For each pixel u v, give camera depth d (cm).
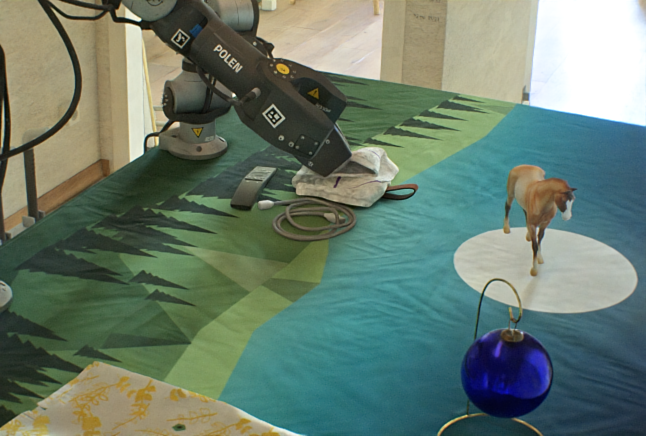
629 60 559.4
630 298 161.6
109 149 409.0
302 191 188.4
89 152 404.0
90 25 388.6
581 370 144.2
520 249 175.2
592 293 162.8
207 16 150.1
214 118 205.6
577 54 565.2
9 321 152.0
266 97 148.4
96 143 407.2
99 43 393.5
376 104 233.7
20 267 166.1
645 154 212.7
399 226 181.7
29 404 134.6
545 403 137.3
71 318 153.3
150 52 549.6
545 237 179.2
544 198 163.6
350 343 149.4
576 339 151.1
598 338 151.4
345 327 153.1
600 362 145.9
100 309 155.7
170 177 197.4
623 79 531.0
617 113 487.2
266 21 603.5
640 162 208.9
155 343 148.2
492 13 390.5
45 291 159.8
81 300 157.8
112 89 398.1
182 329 151.6
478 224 183.1
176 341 148.8
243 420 130.4
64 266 166.8
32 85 364.5
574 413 135.4
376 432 131.5
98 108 403.9
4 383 138.5
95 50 394.6
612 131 223.4
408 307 158.3
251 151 209.0
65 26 374.9
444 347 148.9
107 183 194.5
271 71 147.6
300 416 134.2
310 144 148.9
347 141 214.6
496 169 204.0
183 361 144.4
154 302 157.9
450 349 148.4
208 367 143.3
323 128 146.9
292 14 617.3
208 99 201.8
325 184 193.5
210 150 205.4
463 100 237.4
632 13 644.7
